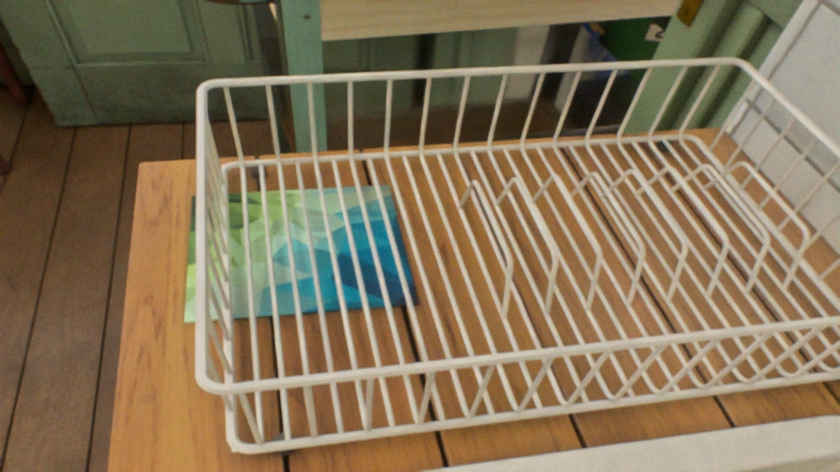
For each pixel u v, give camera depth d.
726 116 0.768
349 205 0.598
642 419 0.461
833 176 0.583
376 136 1.201
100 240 1.640
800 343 0.410
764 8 0.667
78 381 1.358
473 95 1.313
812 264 0.578
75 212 1.705
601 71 1.404
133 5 1.649
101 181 1.794
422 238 0.576
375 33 0.957
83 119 1.927
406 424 0.449
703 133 0.711
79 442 1.265
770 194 0.536
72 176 1.803
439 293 0.533
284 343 0.491
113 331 1.450
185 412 0.447
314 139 0.600
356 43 1.435
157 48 1.763
